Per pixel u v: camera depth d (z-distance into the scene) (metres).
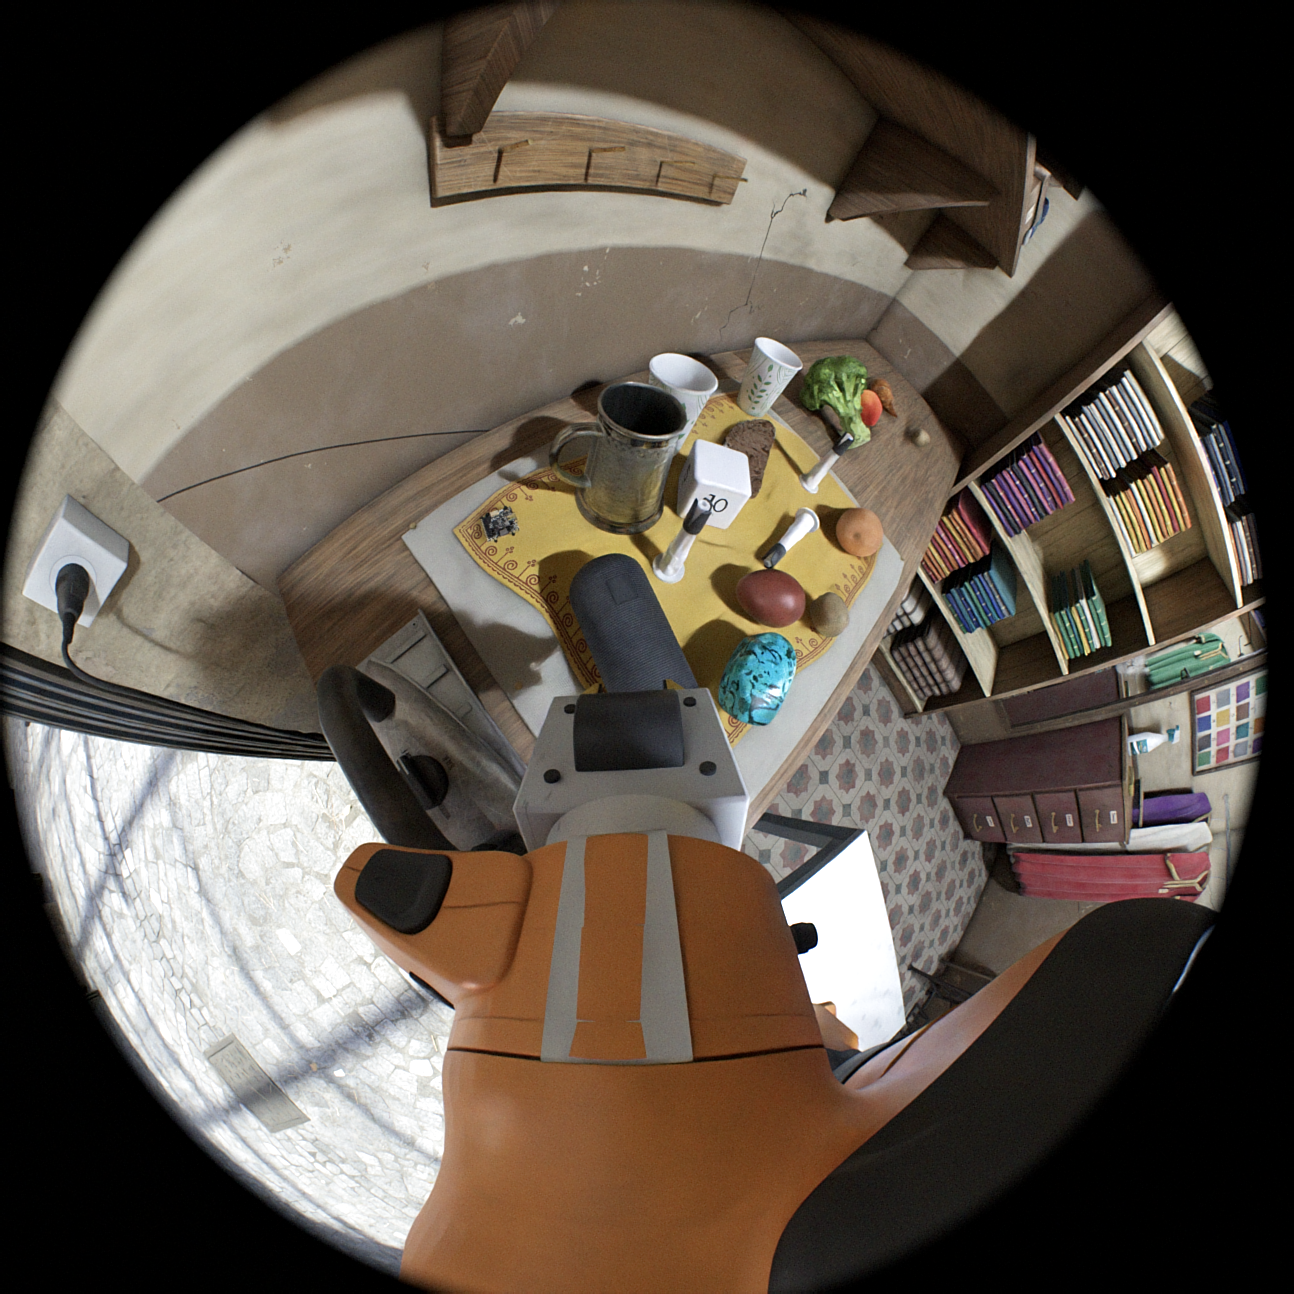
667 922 0.053
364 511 0.332
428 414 0.311
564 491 0.375
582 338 0.361
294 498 0.249
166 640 0.181
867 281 0.538
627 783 0.115
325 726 0.144
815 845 0.481
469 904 0.063
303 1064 0.488
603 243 0.244
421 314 0.207
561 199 0.174
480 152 0.094
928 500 0.597
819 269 0.437
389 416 0.275
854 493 0.516
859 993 0.333
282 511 0.245
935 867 1.290
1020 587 0.896
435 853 0.079
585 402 0.438
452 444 0.373
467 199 0.133
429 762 0.215
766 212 0.270
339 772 0.924
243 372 0.120
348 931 0.777
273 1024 0.514
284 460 0.210
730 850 0.075
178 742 0.300
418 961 0.051
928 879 1.265
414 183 0.095
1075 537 0.601
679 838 0.073
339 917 0.782
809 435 0.533
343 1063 0.565
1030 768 0.968
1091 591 0.509
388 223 0.113
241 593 0.253
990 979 0.810
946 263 0.404
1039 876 0.872
